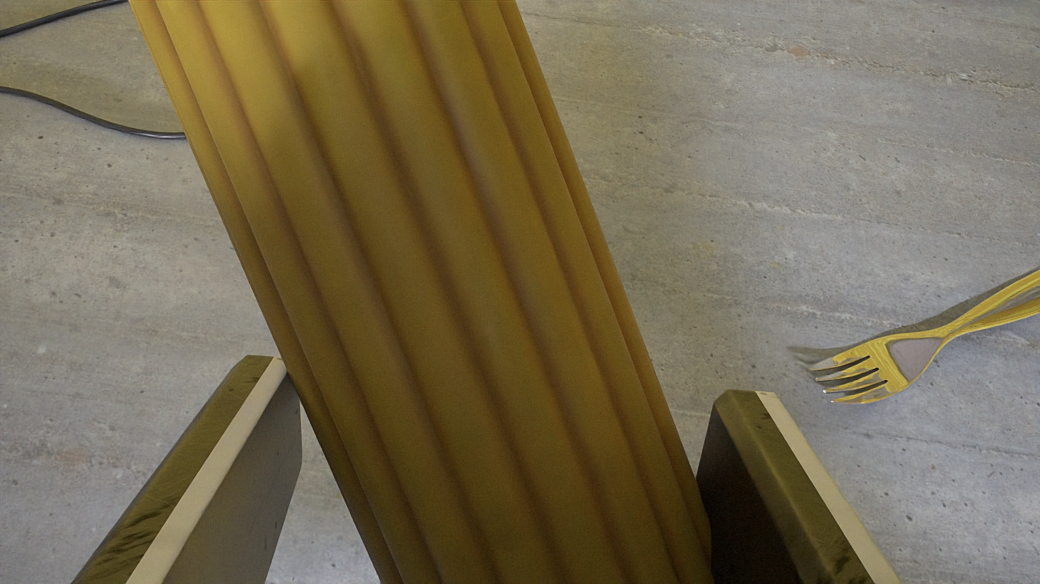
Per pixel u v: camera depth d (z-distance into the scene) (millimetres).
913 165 452
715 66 479
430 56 92
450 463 96
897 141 460
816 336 389
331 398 99
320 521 325
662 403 111
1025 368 390
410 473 97
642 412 105
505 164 95
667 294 394
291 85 90
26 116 417
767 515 93
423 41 92
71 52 443
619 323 108
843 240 420
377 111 90
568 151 107
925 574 334
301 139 90
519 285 96
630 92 462
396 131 90
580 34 483
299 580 313
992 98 486
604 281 107
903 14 520
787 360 381
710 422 119
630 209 419
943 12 524
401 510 100
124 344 357
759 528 95
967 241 427
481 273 93
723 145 447
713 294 396
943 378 383
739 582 101
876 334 393
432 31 91
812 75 482
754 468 100
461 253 92
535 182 99
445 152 91
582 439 98
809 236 420
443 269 93
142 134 414
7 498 319
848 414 369
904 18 518
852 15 514
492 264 93
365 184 90
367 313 93
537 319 96
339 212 92
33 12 456
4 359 348
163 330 362
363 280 93
